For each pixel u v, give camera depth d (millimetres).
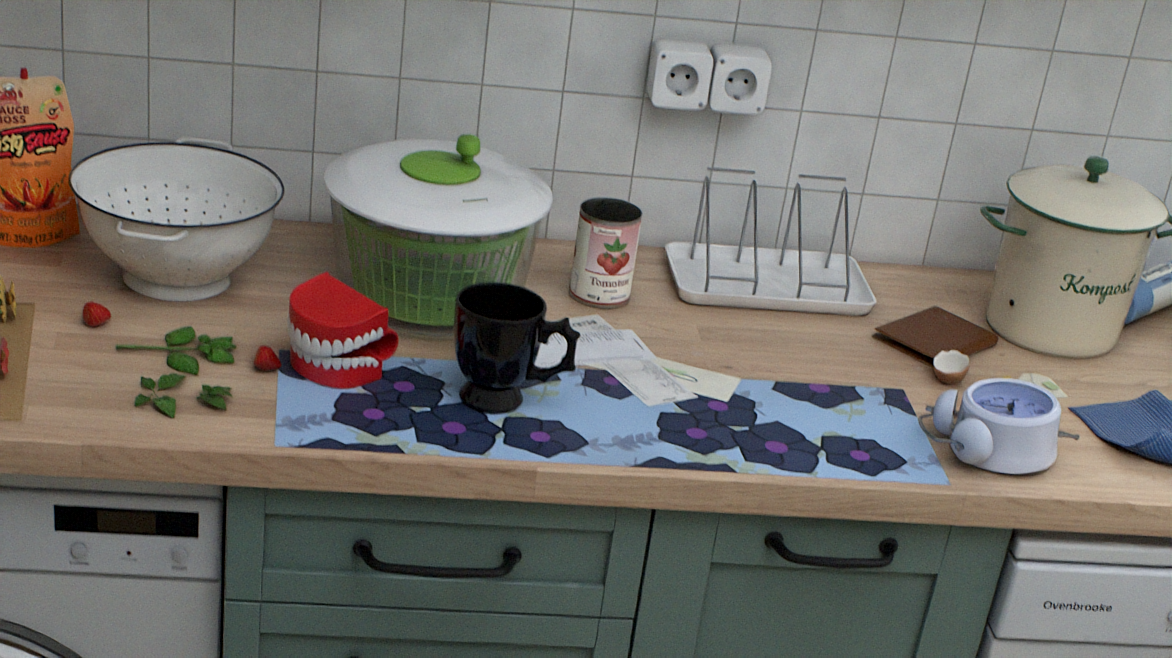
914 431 2189
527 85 2402
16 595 2118
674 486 2053
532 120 2427
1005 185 2526
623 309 2368
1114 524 2124
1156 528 2132
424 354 2212
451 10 2342
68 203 2337
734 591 2168
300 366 2130
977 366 2347
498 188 2211
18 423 1987
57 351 2121
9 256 2300
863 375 2293
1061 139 2497
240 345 2180
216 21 2327
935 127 2474
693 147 2464
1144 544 2163
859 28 2394
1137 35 2427
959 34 2409
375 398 2113
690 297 2390
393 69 2377
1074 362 2387
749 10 2371
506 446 2058
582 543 2117
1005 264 2385
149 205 2340
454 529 2094
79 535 2077
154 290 2251
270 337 2204
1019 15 2401
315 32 2344
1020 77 2446
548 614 2162
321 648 2167
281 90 2381
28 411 2009
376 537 2092
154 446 1979
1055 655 2224
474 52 2373
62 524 2067
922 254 2572
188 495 2065
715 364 2273
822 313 2422
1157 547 2160
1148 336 2475
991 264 2588
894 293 2497
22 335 2142
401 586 2120
